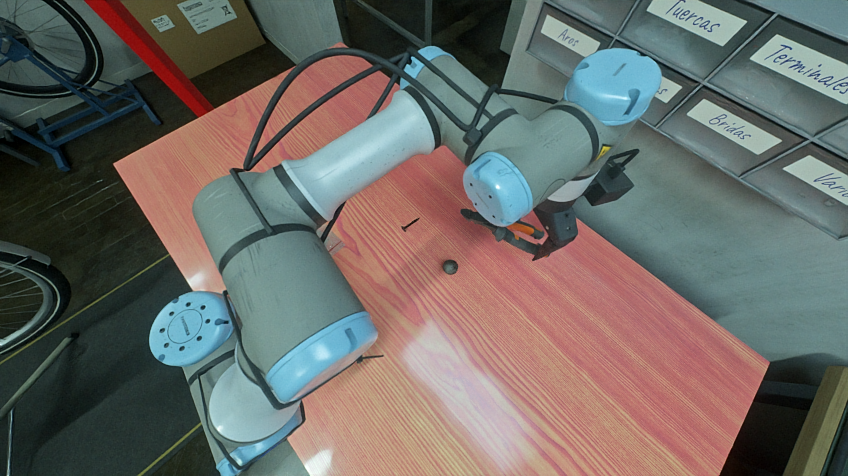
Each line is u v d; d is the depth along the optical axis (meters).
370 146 0.219
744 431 0.949
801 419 0.747
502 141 0.203
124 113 1.752
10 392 1.156
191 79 1.954
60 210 1.516
